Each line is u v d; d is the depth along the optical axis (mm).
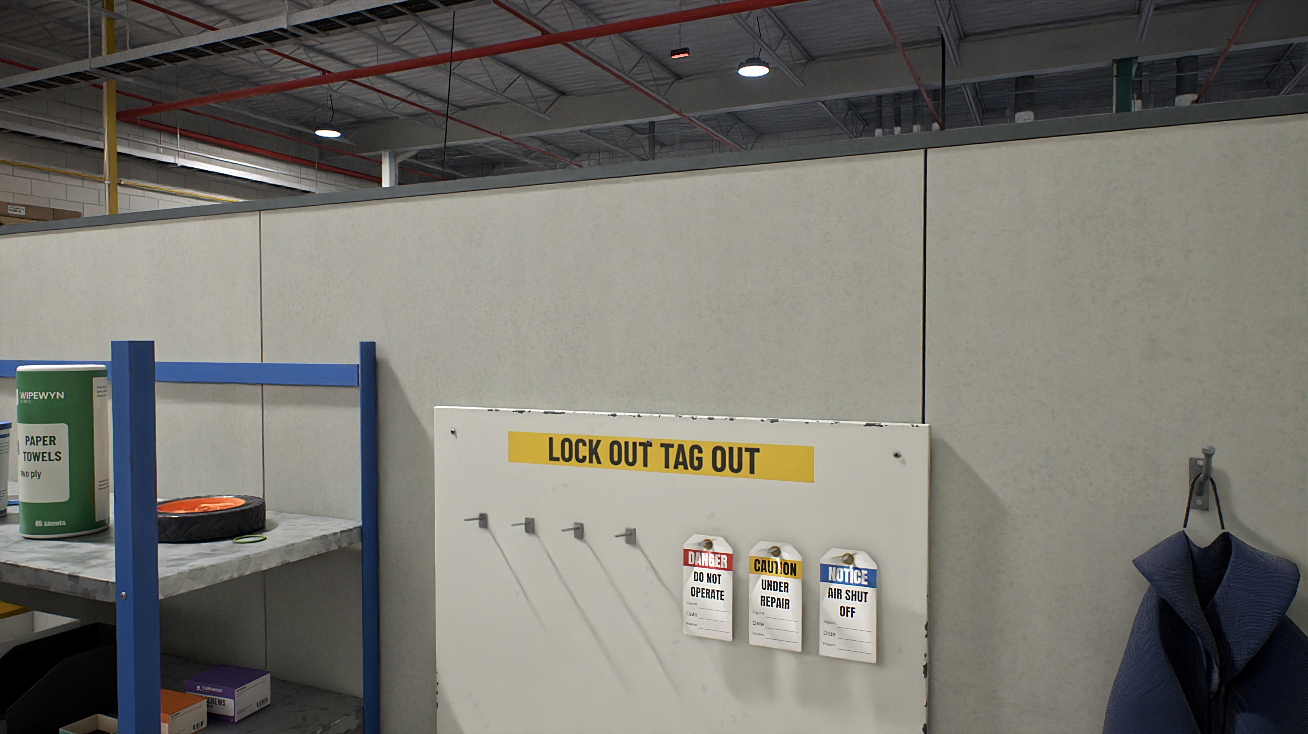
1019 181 1074
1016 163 1075
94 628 1585
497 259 1408
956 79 10162
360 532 1491
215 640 1718
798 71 11046
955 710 1122
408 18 6495
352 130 14236
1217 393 991
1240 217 977
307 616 1610
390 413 1512
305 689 1579
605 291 1325
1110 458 1039
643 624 1287
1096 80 11932
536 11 9423
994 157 1085
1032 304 1071
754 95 11302
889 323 1146
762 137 14983
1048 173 1060
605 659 1316
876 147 1144
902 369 1140
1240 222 978
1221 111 981
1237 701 933
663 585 1272
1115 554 1039
